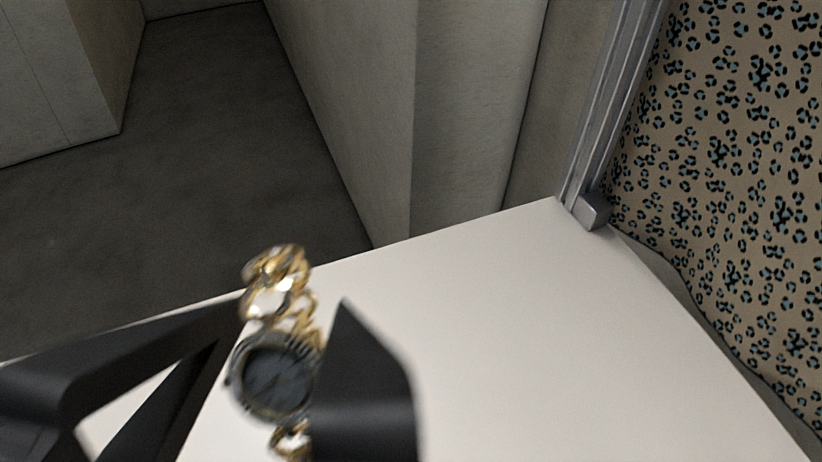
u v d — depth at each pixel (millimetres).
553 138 970
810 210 333
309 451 66
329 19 1423
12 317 1413
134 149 2151
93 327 1421
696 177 463
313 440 66
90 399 75
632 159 518
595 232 577
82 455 71
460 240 557
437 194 1134
